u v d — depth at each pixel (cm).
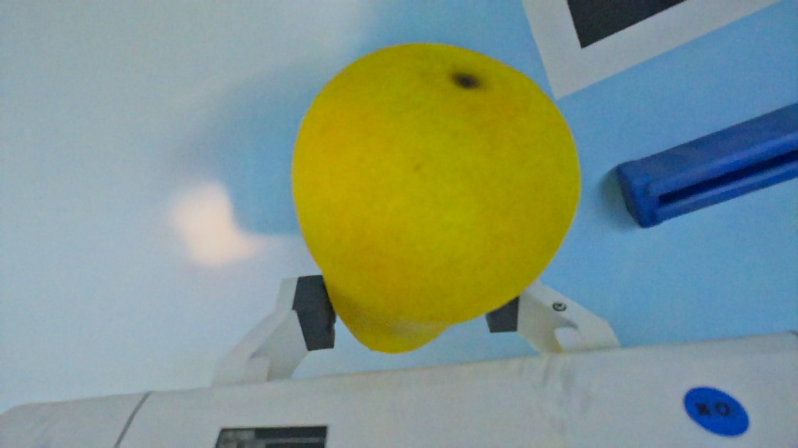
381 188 8.4
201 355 19.2
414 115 8.6
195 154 15.2
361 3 12.9
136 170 15.6
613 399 9.2
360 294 10.0
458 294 9.1
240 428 9.5
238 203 15.9
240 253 16.8
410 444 8.9
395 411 9.5
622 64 13.1
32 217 16.7
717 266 15.8
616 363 9.9
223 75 14.0
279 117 14.5
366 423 9.3
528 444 8.7
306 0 12.9
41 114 14.9
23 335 19.4
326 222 9.4
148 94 14.4
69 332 19.1
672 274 16.1
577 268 16.2
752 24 12.5
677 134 13.9
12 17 13.6
